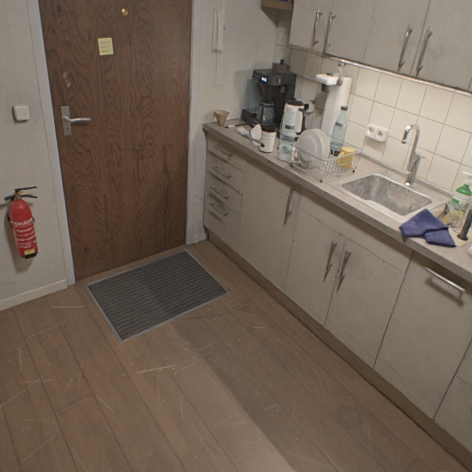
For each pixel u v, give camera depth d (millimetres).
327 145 2150
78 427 1860
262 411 2031
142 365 2188
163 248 3072
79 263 2654
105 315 2464
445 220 1888
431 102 2124
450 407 1817
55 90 2123
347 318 2190
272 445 1887
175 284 2777
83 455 1758
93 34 2128
